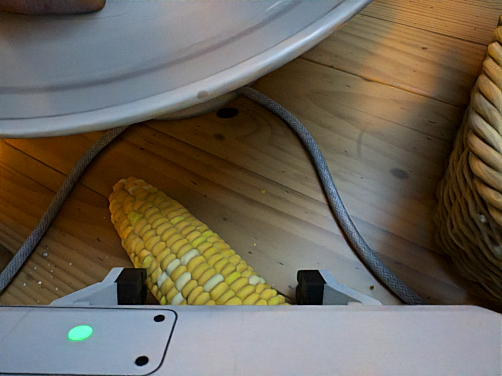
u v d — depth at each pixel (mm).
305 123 226
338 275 182
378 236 189
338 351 89
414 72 232
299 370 81
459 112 215
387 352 90
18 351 83
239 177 215
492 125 117
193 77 108
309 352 88
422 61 235
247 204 207
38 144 247
